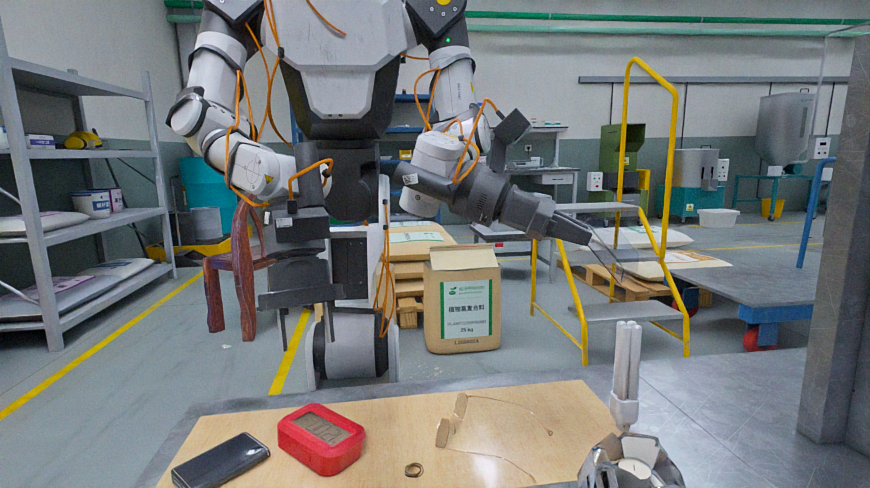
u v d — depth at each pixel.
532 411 0.720
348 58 0.861
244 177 0.656
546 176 5.803
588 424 0.685
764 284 2.430
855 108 0.569
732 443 0.640
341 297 0.667
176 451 0.642
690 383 0.803
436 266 2.238
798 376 0.825
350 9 0.837
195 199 5.034
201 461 0.593
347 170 0.958
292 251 0.641
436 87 0.933
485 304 2.283
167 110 5.125
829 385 0.620
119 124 4.132
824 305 0.618
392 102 0.941
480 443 0.644
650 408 0.727
